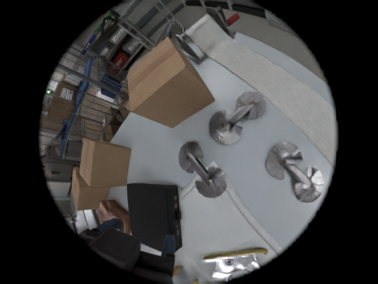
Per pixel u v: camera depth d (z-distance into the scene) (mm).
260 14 1027
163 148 269
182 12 1916
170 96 181
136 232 216
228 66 230
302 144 145
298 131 152
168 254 96
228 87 224
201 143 229
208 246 179
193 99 204
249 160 184
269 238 136
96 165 238
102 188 329
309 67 759
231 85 221
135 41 1869
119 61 1992
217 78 239
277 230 135
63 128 723
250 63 208
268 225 144
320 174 118
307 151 139
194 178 222
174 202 214
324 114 130
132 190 241
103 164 253
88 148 253
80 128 3200
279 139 166
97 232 93
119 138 364
